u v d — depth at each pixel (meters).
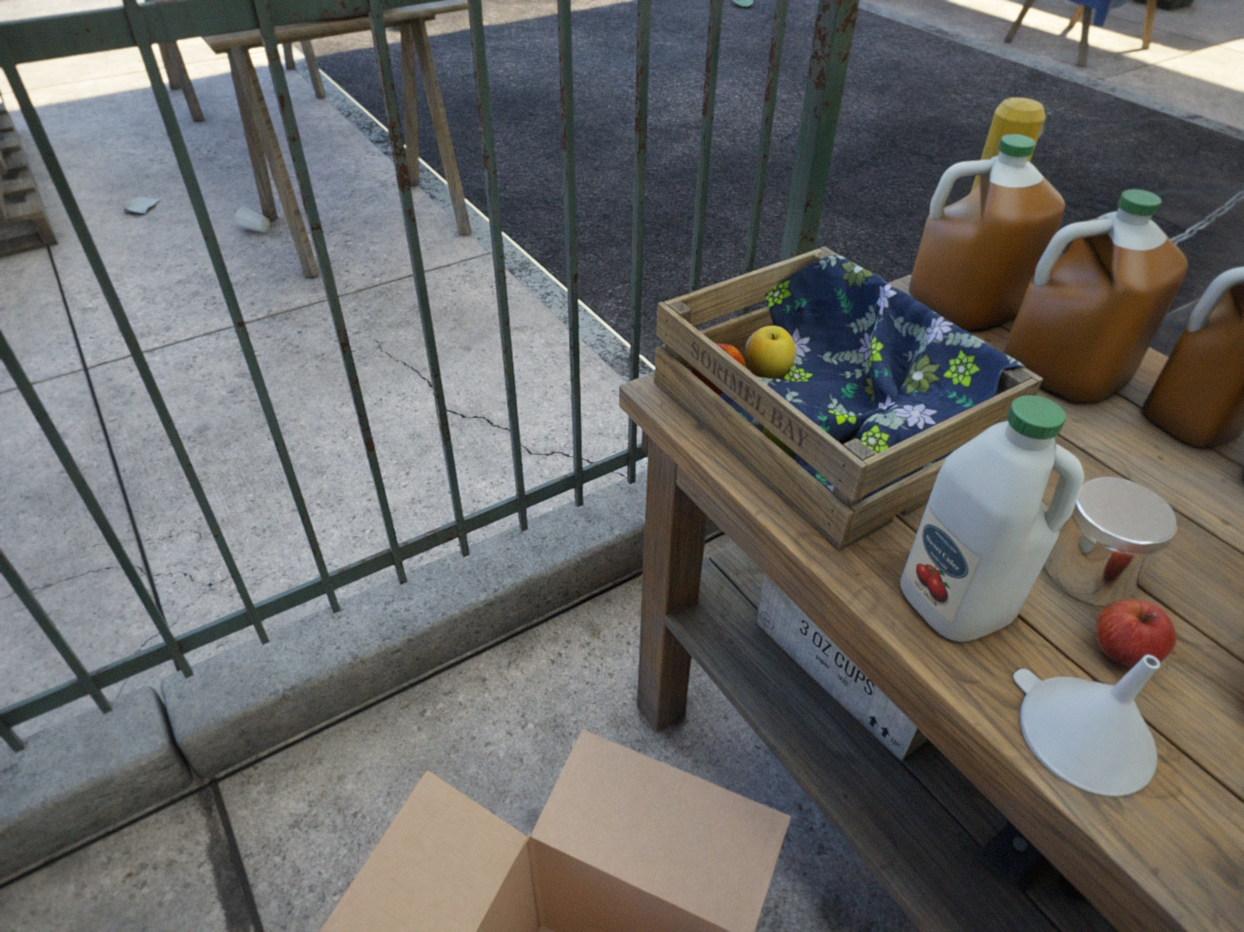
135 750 1.462
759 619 1.372
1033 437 0.714
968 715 0.792
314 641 1.630
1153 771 0.750
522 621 1.814
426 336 1.345
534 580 1.757
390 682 1.691
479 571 1.761
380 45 1.059
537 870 1.236
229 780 1.562
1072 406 1.131
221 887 1.424
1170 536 0.826
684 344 1.058
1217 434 1.051
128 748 1.465
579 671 1.740
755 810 1.170
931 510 0.811
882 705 1.193
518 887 1.198
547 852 1.177
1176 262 1.042
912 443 0.886
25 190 3.058
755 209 1.577
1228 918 0.664
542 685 1.715
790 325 1.214
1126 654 0.806
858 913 1.403
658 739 1.630
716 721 1.659
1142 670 0.694
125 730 1.490
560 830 1.170
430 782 1.160
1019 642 0.853
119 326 1.084
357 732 1.635
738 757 1.604
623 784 1.203
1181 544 0.951
